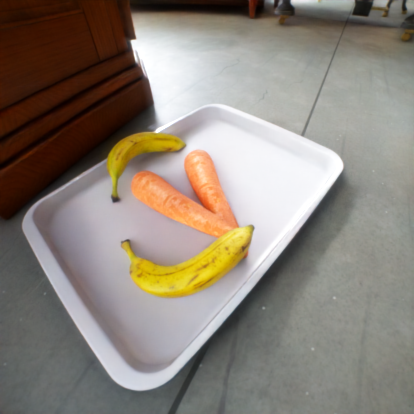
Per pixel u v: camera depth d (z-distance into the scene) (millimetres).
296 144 423
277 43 993
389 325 232
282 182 384
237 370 214
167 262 295
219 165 415
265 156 430
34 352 222
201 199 333
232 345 230
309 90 632
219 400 197
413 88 670
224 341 233
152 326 243
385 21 1523
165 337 235
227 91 624
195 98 599
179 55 875
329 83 673
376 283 266
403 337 223
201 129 494
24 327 239
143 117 541
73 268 287
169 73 736
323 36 1125
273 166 411
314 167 408
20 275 282
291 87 644
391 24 1442
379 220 329
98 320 227
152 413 190
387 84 686
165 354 224
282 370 212
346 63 818
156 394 200
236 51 896
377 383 199
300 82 672
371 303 250
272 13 1655
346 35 1164
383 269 277
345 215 337
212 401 196
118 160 366
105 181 396
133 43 1064
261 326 242
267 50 908
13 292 266
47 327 240
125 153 373
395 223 324
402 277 268
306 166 410
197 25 1316
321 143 458
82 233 325
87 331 213
